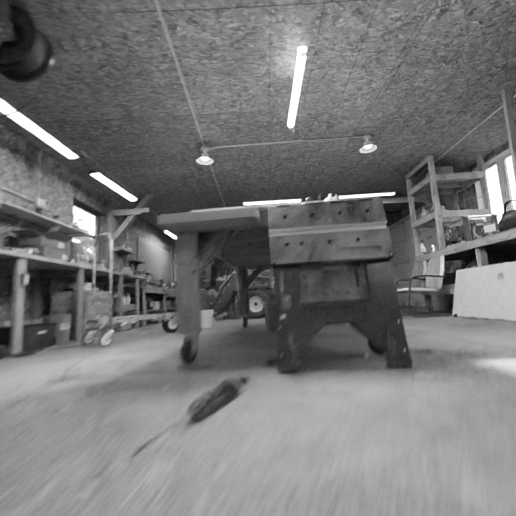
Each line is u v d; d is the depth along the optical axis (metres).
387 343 1.440
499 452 0.666
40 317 3.801
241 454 0.708
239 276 4.041
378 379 1.268
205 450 0.737
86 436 0.863
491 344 1.917
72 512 0.549
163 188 5.514
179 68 2.719
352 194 6.032
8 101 3.071
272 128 3.779
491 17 2.439
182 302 1.879
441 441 0.720
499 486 0.556
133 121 3.474
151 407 1.075
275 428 0.841
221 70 2.783
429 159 4.747
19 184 3.595
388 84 3.093
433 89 3.214
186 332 1.853
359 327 1.481
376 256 1.573
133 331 4.604
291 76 2.906
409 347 1.964
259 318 6.297
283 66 2.776
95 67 2.681
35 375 1.755
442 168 4.829
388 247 1.586
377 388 1.147
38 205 3.805
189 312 1.867
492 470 0.603
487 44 2.692
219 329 4.165
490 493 0.538
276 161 4.695
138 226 7.010
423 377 1.259
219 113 3.418
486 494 0.536
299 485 0.579
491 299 3.497
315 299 1.563
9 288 3.373
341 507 0.514
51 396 1.295
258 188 5.789
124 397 1.214
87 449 0.783
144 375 1.587
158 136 3.811
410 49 2.673
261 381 1.346
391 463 0.637
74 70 2.706
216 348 2.414
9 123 3.416
